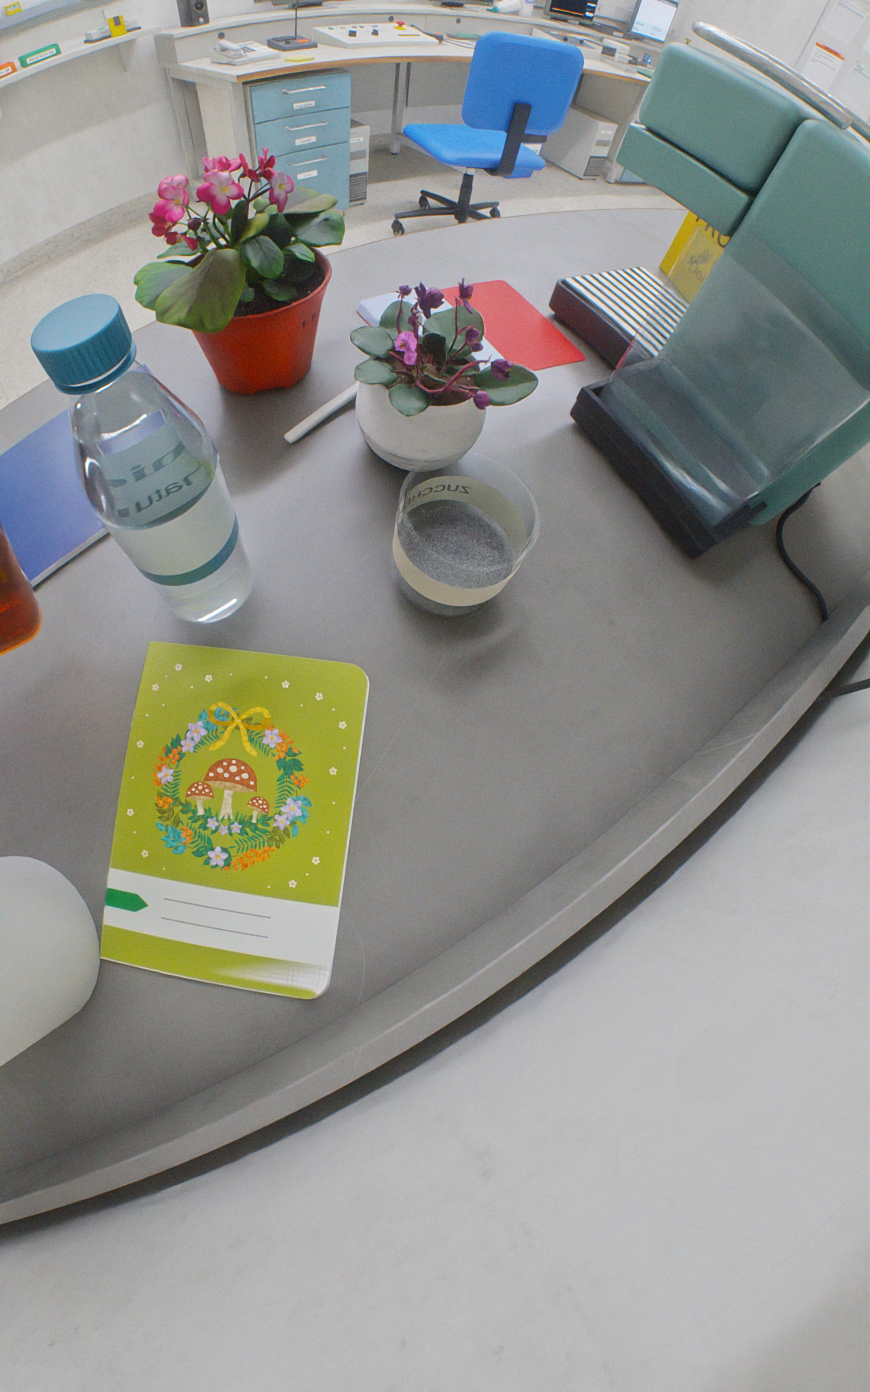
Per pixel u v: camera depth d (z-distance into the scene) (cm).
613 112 133.9
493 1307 9.0
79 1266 18.2
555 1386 5.7
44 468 33.9
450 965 26.6
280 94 92.3
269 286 25.8
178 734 31.2
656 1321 6.1
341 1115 25.2
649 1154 11.5
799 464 25.7
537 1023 23.3
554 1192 12.4
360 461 34.6
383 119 155.0
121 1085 27.9
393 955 29.5
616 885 24.3
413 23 89.2
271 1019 28.8
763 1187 7.7
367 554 33.4
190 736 31.2
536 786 31.1
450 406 26.8
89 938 28.3
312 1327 10.7
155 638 32.4
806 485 26.4
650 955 22.1
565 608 32.9
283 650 32.3
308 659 32.0
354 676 31.8
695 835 30.2
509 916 28.1
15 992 19.8
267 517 33.8
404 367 28.1
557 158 171.0
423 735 31.5
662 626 32.8
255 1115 22.4
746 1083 11.3
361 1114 24.2
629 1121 13.4
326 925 29.5
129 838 30.2
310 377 36.0
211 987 29.1
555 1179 12.9
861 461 36.8
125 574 33.2
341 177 136.7
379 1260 13.0
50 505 33.4
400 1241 13.6
